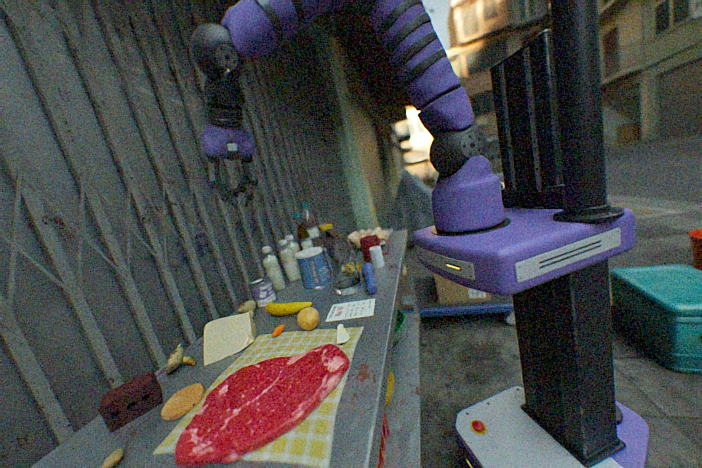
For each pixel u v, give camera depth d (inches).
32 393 19.17
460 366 51.61
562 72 15.04
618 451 24.60
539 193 21.49
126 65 29.90
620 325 51.62
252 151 18.36
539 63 18.98
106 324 24.66
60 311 21.83
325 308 26.82
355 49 142.40
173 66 36.67
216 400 15.90
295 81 80.53
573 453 24.93
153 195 31.22
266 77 62.34
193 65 40.22
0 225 19.57
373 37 127.96
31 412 19.41
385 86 199.72
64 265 21.92
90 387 22.79
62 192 23.30
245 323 23.85
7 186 20.24
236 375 17.86
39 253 21.26
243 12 14.05
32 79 22.72
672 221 95.02
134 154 29.93
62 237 22.77
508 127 22.69
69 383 21.59
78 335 22.64
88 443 15.92
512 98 21.80
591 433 23.87
